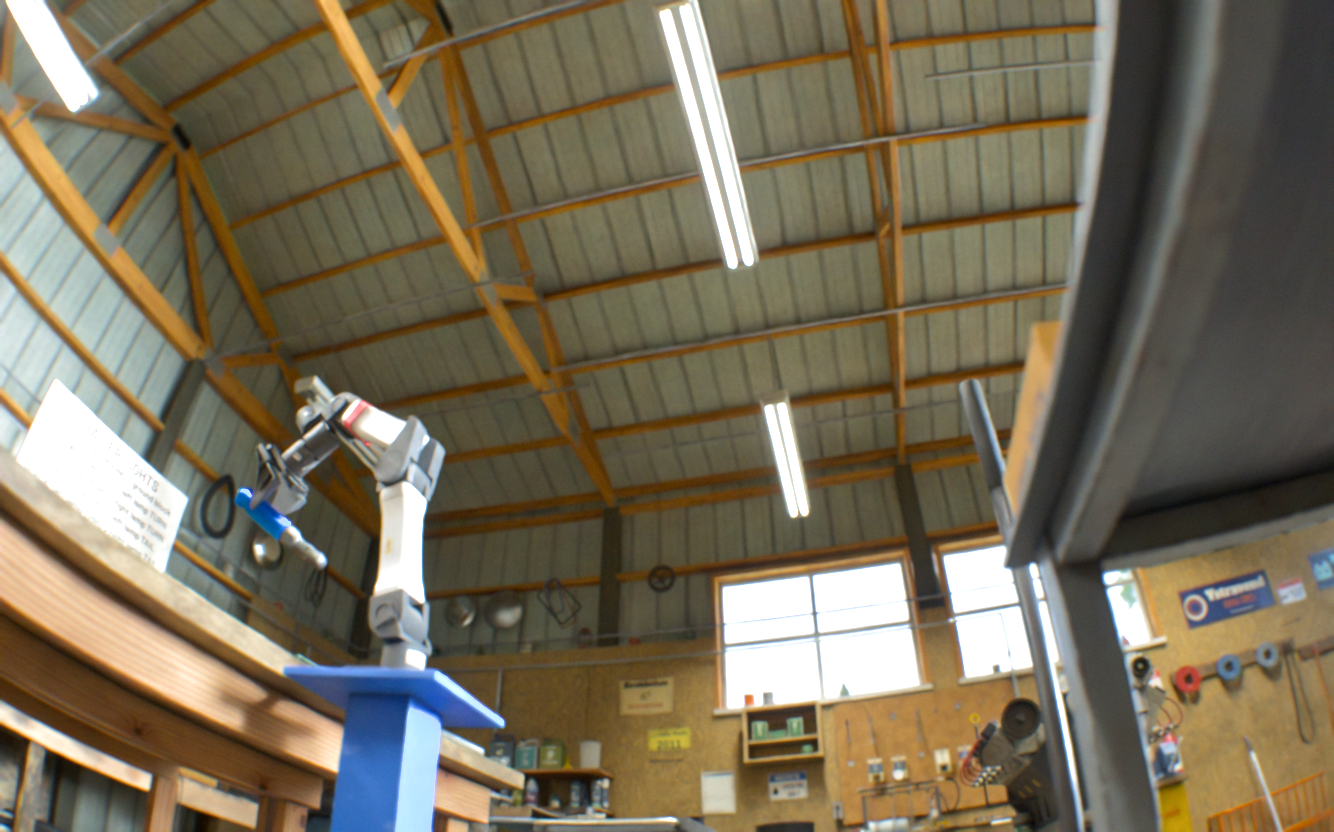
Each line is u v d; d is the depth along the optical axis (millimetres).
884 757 4339
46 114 3048
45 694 934
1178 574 4470
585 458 5532
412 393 5780
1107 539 630
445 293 4099
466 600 5818
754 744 4503
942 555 5163
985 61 4061
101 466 1137
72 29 3134
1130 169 334
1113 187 344
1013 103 4195
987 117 4269
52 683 941
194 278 4478
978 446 1082
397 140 3309
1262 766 3513
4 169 2811
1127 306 401
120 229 3850
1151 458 556
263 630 4653
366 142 4585
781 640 5101
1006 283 4927
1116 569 638
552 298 5130
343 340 5520
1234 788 3511
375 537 6404
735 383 5555
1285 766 3442
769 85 4282
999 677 4434
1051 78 4065
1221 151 276
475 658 5465
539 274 5124
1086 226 367
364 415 1272
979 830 3465
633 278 5028
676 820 2173
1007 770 2205
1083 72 4009
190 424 4420
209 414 4623
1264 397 490
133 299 3926
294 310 5379
